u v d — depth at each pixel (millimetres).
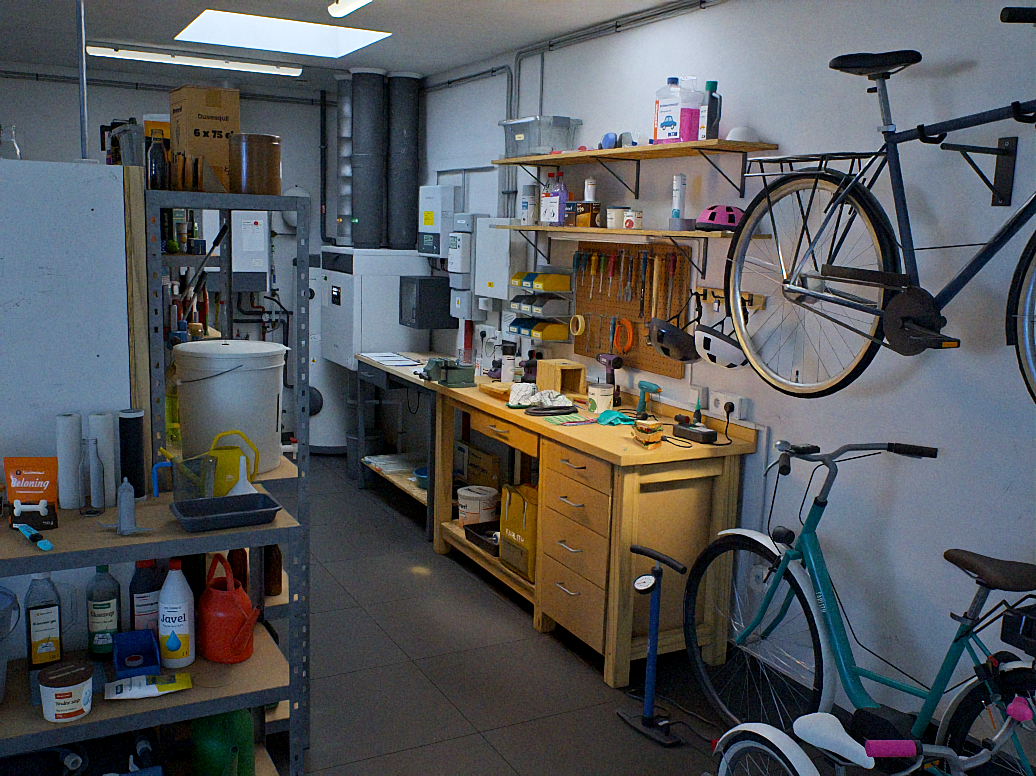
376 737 3249
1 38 5439
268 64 5875
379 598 4447
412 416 6829
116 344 2693
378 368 5767
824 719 2373
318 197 7332
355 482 6402
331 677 3664
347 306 6244
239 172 2873
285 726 3118
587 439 3681
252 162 2864
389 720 3363
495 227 5324
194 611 2969
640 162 4310
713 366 3938
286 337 7155
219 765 2696
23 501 2406
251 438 2980
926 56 2982
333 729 3291
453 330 6149
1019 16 2087
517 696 3565
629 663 3664
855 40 3221
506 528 4366
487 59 5559
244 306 7204
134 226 2665
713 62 3849
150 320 2730
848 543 3353
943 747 1951
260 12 4513
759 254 3672
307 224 2893
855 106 3234
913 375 3082
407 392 6617
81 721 2365
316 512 5718
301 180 7253
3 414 2590
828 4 3315
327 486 6283
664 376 4230
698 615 3884
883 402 3191
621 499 3538
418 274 6310
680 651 3995
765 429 3659
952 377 2956
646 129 4259
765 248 3642
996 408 2831
